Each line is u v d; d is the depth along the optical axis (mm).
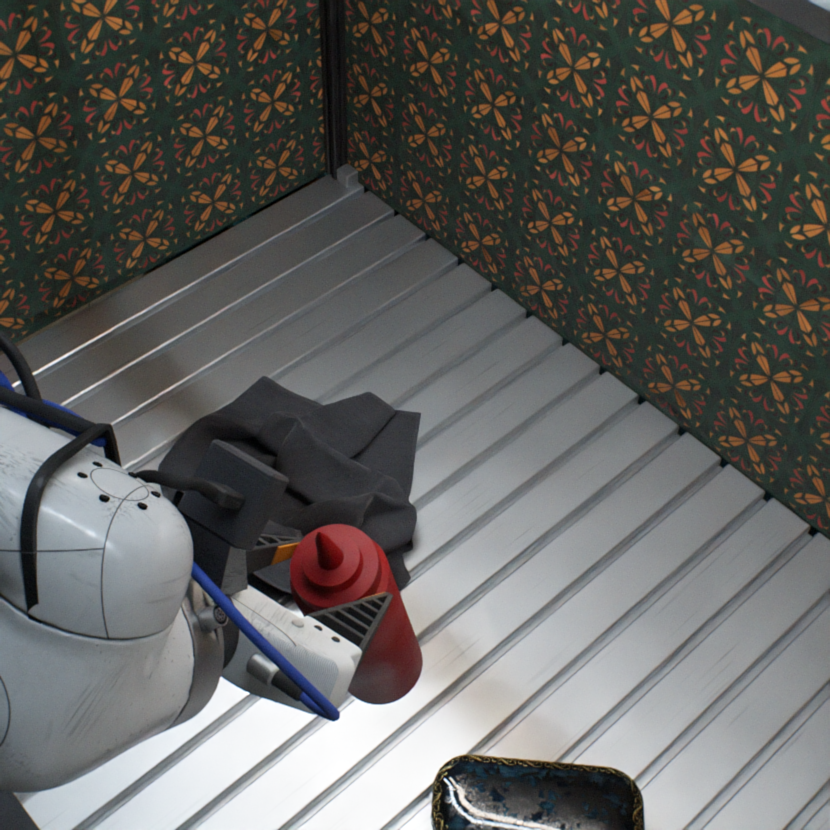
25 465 448
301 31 1315
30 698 440
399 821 998
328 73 1372
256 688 556
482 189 1295
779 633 1103
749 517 1197
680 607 1117
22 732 442
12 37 1076
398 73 1300
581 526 1170
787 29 908
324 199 1452
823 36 519
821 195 964
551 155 1183
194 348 1298
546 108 1153
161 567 450
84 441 468
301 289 1358
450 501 1184
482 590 1136
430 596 1117
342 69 1365
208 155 1329
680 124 1037
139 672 465
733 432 1193
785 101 943
